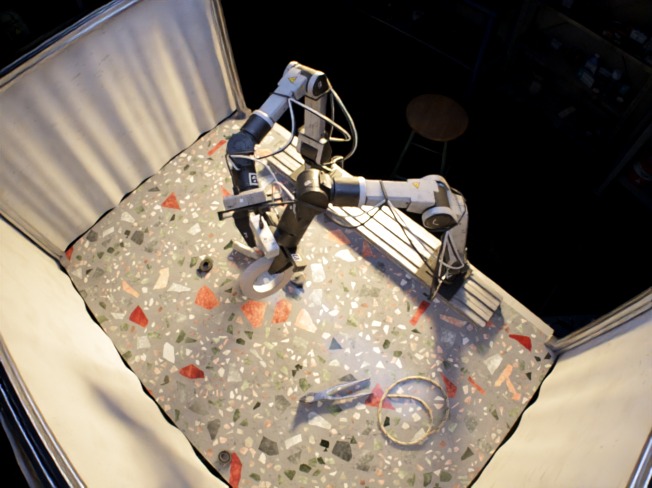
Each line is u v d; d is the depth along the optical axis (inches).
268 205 25.98
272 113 33.90
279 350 42.09
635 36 72.30
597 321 33.06
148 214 50.48
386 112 107.36
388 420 38.44
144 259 47.31
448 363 41.15
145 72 42.10
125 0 32.59
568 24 89.56
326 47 122.32
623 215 91.43
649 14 71.79
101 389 29.14
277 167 52.07
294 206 27.39
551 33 95.77
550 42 92.50
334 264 46.89
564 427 27.44
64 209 44.16
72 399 23.05
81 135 40.38
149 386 39.86
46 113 34.58
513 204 92.87
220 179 52.97
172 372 40.72
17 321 23.72
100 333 40.45
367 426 38.19
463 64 105.59
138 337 42.53
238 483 35.25
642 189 87.10
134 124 45.69
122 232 49.21
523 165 98.75
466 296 43.11
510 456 32.17
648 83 70.20
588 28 73.79
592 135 97.99
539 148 101.79
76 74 35.08
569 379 33.46
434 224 30.36
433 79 114.54
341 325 43.39
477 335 42.54
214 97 54.01
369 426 38.19
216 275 46.29
